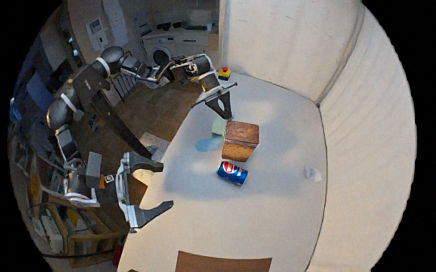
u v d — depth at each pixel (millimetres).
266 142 590
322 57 471
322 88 644
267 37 556
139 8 1062
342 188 344
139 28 1374
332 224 306
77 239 343
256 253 354
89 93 284
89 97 290
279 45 570
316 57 497
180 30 1308
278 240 373
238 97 733
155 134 1541
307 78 652
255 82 818
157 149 915
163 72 360
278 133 616
